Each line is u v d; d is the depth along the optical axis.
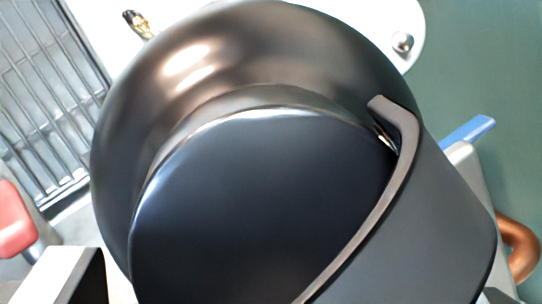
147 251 0.111
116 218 0.147
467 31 0.478
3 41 0.518
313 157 0.107
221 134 0.105
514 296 0.343
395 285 0.076
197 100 0.133
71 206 0.595
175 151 0.105
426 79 0.561
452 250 0.081
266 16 0.138
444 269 0.080
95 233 0.385
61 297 0.085
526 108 0.473
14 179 0.368
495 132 0.522
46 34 0.528
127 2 0.547
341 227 0.111
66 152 0.570
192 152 0.105
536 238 0.402
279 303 0.116
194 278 0.113
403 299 0.077
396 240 0.076
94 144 0.148
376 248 0.075
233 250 0.112
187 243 0.111
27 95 0.540
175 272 0.112
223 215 0.109
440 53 0.522
